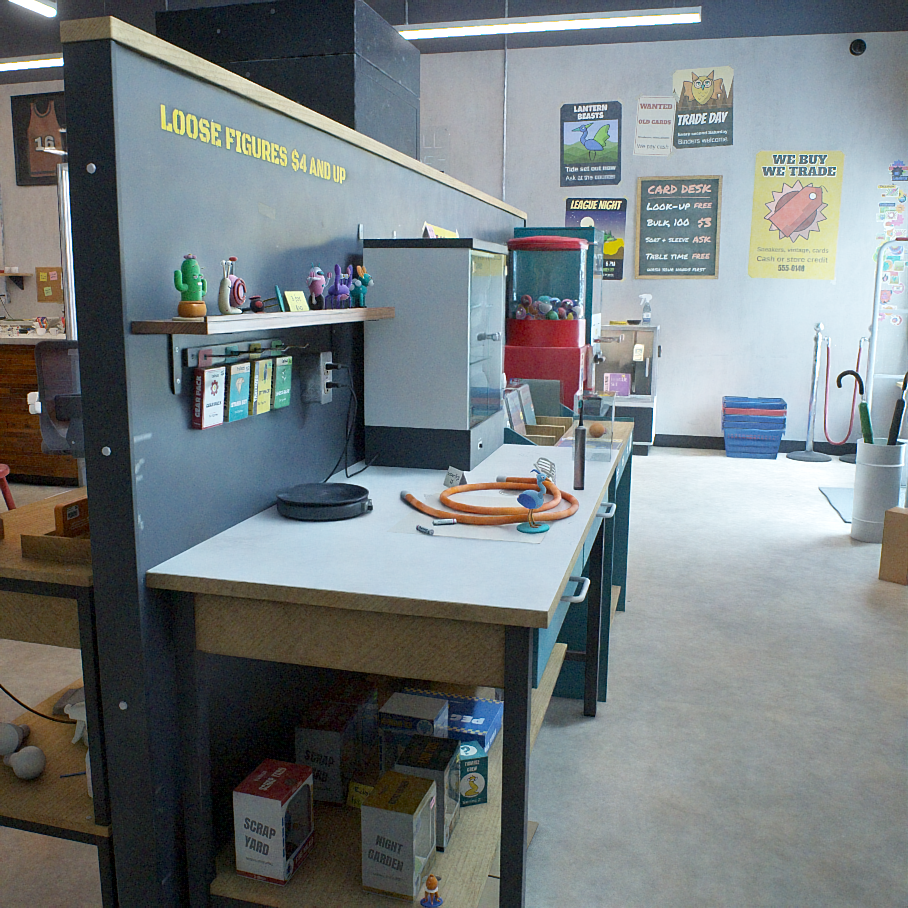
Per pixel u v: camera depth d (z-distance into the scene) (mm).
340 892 1471
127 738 1386
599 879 1821
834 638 3113
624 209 6744
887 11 6070
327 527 1625
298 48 2372
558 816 2045
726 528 4571
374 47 2469
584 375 3561
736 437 6515
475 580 1335
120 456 1302
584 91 6673
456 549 1494
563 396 3436
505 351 3464
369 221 2236
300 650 1360
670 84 6512
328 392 1907
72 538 1463
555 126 6770
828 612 3369
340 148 2027
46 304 8172
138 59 1274
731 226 6573
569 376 3417
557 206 6868
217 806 1625
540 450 2426
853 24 6138
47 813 1513
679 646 3041
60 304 8134
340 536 1567
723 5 6329
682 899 1759
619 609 3376
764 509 4978
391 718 1768
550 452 2397
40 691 2649
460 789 1715
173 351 1400
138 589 1335
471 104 6900
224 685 1630
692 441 6908
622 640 3092
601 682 2615
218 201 1518
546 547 1510
